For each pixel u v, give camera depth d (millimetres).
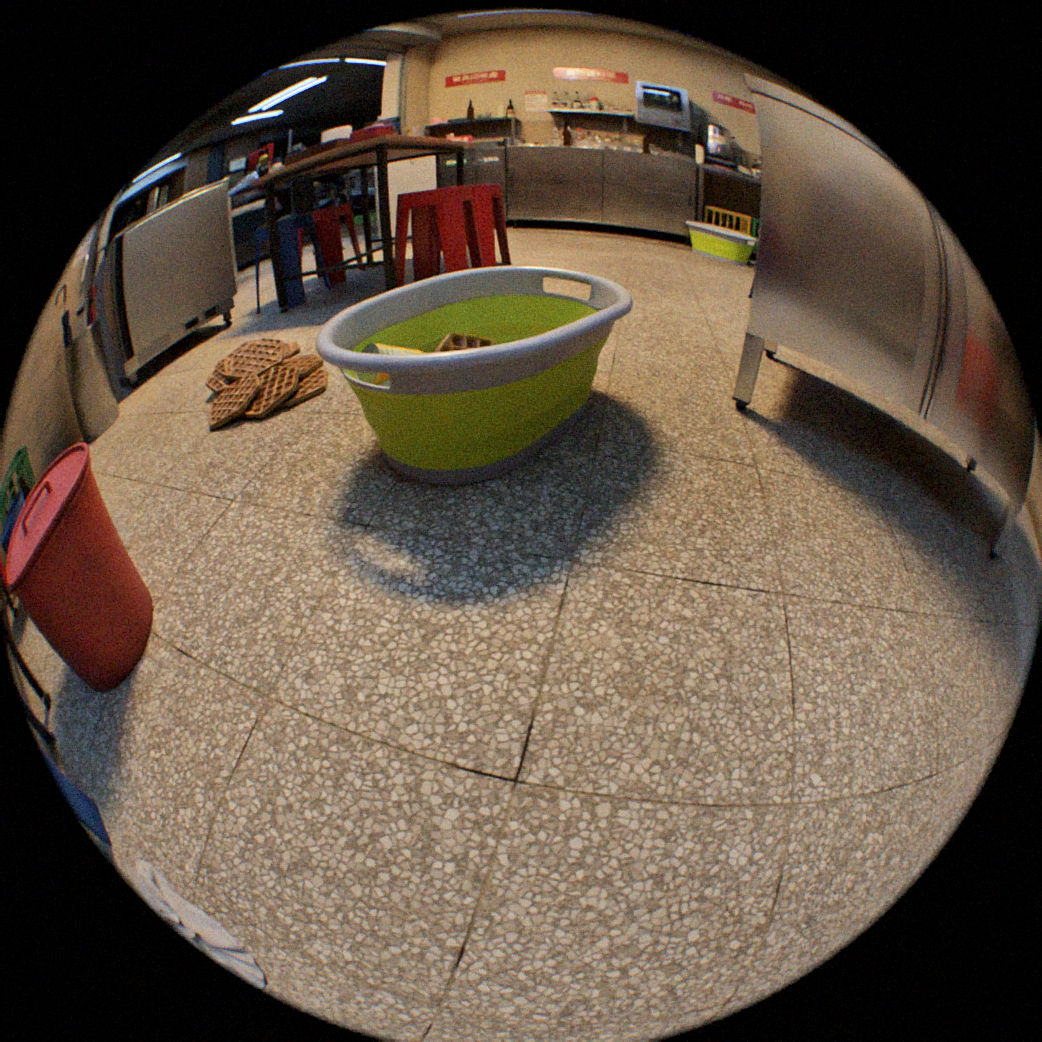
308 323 1494
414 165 2467
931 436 976
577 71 2209
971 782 229
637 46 1647
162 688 456
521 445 744
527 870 345
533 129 2896
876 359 627
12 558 238
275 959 205
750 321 776
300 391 1005
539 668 512
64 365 837
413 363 523
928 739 360
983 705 341
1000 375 341
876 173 305
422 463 715
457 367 530
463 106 2746
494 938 286
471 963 260
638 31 1241
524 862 351
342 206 1795
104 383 998
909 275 447
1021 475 381
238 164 4036
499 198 1729
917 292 456
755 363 846
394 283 1538
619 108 2378
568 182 2862
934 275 392
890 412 1045
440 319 896
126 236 771
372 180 3115
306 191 3935
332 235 1835
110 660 415
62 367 826
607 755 434
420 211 1570
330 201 5856
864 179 356
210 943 154
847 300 600
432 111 2809
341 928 274
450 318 912
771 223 604
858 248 505
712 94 2003
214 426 932
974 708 351
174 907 177
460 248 1498
